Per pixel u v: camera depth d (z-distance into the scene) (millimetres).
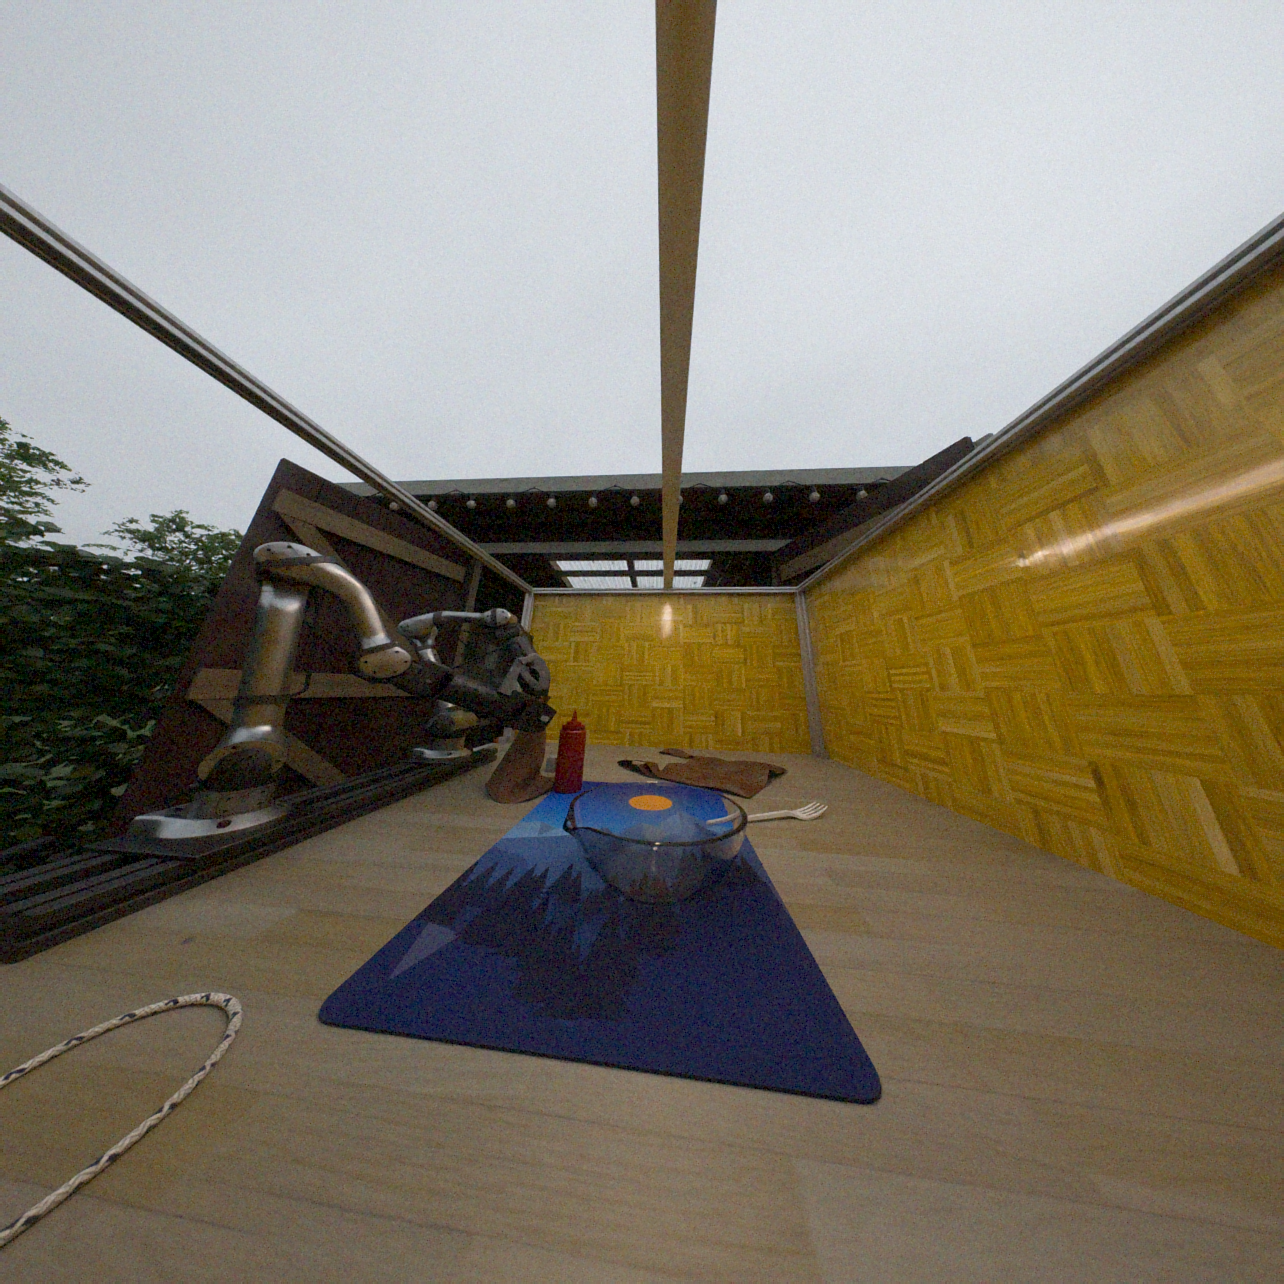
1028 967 254
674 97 224
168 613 1292
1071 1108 168
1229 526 309
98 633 1096
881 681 801
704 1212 131
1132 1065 188
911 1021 210
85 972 229
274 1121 155
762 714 1157
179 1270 115
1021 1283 117
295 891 322
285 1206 130
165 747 817
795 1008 215
